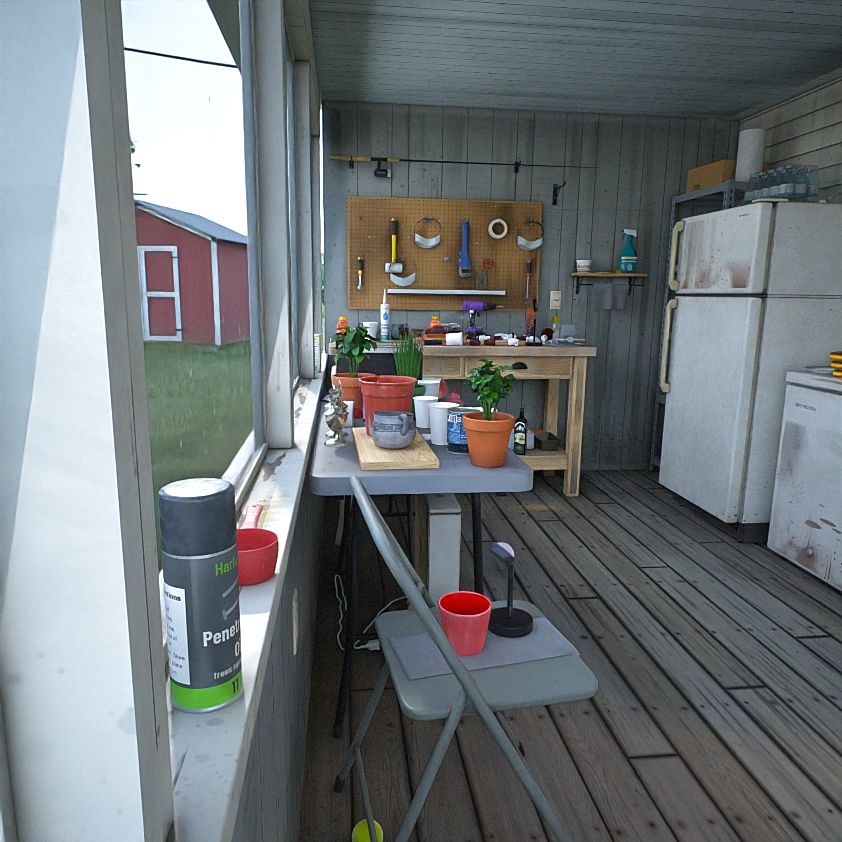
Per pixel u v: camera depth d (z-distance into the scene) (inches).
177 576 22.29
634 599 101.34
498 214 159.18
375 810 59.25
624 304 162.63
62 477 11.93
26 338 11.41
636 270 166.71
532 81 135.43
